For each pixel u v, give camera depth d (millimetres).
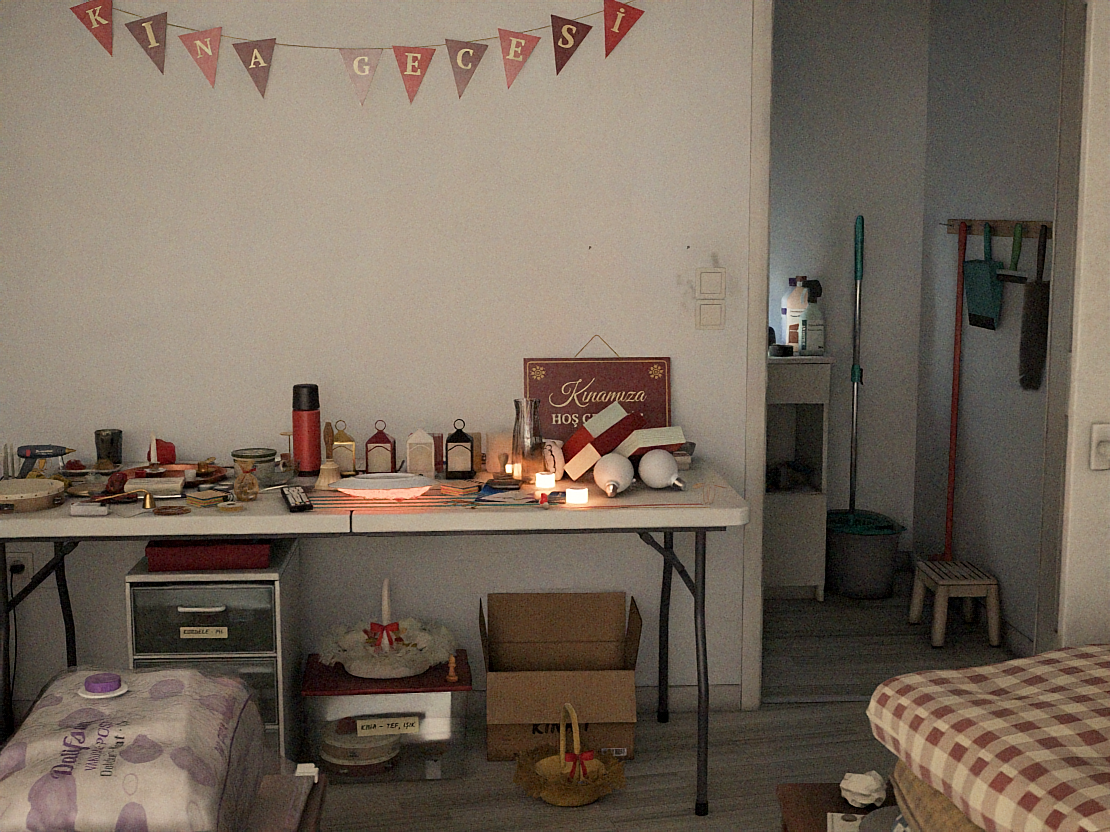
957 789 1633
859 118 5568
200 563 3521
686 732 4034
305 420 3716
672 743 3952
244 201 3921
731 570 4160
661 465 3531
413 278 3981
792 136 5561
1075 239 3982
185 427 3996
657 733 4027
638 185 3987
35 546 4014
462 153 3943
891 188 5615
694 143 3981
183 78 3865
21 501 3298
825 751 3890
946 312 5388
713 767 3781
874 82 5553
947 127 5351
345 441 3679
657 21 3928
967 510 5192
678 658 4186
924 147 5601
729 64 3958
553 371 4022
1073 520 2239
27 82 3839
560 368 4024
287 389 4000
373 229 3955
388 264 3971
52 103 3851
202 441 4005
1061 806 1474
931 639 4817
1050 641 4160
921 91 5570
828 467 5755
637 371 4038
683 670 4192
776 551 5317
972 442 5135
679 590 4157
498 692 3769
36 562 4021
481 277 3993
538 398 4017
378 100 3908
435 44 3897
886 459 5766
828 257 5636
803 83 5535
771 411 5687
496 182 3960
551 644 4057
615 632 4063
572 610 4063
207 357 3973
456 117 3928
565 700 3766
